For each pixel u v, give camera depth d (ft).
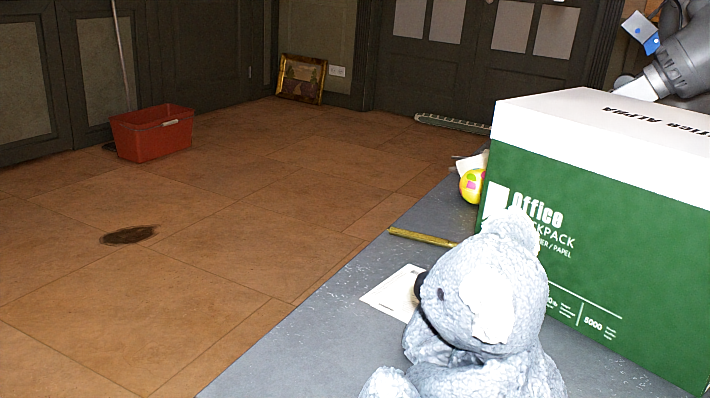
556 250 2.137
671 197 1.773
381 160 11.510
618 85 2.936
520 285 1.402
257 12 14.449
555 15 12.443
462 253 1.461
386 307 2.191
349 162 11.248
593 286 2.050
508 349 1.446
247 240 7.902
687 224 1.757
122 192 9.082
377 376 1.521
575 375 1.909
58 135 10.303
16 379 5.118
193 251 7.503
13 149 9.590
